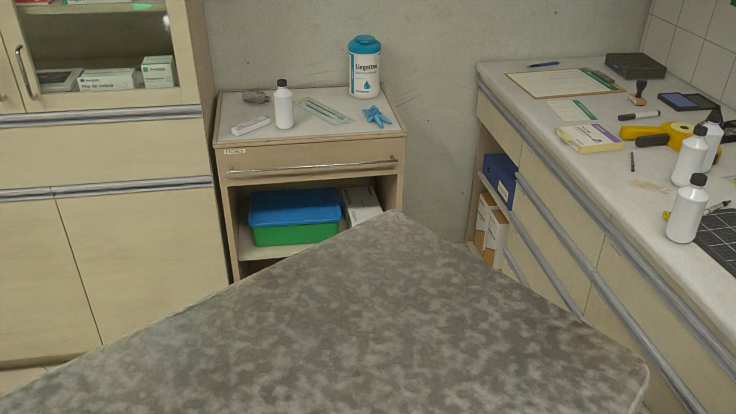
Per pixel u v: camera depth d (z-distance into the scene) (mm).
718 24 1808
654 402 1253
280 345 839
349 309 904
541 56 2154
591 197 1442
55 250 1760
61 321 1902
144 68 1563
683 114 1740
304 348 834
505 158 2260
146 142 1628
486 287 953
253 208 2001
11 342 1913
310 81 2054
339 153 1764
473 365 813
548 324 883
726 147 1559
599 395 772
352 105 1925
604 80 1941
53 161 1612
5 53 1444
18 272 1779
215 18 1887
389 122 1801
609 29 2143
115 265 1824
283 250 1975
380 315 894
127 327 1962
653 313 1231
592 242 1453
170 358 815
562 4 2062
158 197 1725
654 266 1217
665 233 1217
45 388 768
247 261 2391
